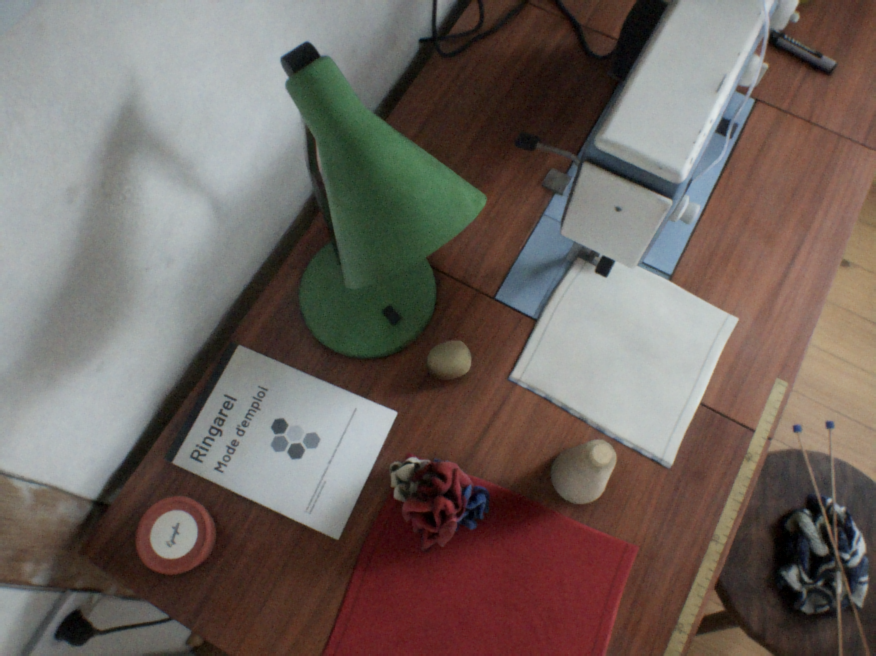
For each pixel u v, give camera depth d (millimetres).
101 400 690
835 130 927
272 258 886
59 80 465
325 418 782
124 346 682
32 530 677
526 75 960
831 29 992
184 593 718
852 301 1654
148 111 557
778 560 1004
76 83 479
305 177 862
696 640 1386
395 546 734
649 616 709
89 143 516
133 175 577
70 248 551
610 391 795
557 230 871
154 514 719
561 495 747
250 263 838
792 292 841
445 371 766
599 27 992
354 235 521
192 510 720
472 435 778
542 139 922
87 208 547
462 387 798
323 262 835
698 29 652
